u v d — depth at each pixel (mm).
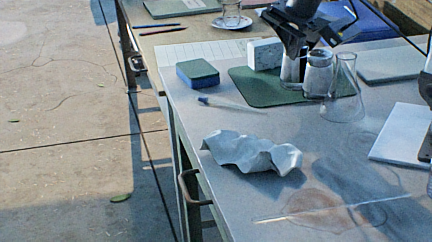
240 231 999
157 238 2189
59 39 3730
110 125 2857
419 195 1059
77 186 2468
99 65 3403
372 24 1738
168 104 1670
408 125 1234
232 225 1012
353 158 1160
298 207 1045
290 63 1348
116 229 2238
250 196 1075
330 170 1130
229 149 1150
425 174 1109
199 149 1179
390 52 1511
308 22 1278
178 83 1444
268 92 1383
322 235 983
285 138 1227
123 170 2549
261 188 1093
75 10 4134
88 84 3215
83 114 2953
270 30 1927
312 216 1023
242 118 1299
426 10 1711
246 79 1440
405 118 1257
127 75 3116
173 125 1711
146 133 2786
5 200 2409
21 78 3304
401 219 1009
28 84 3241
